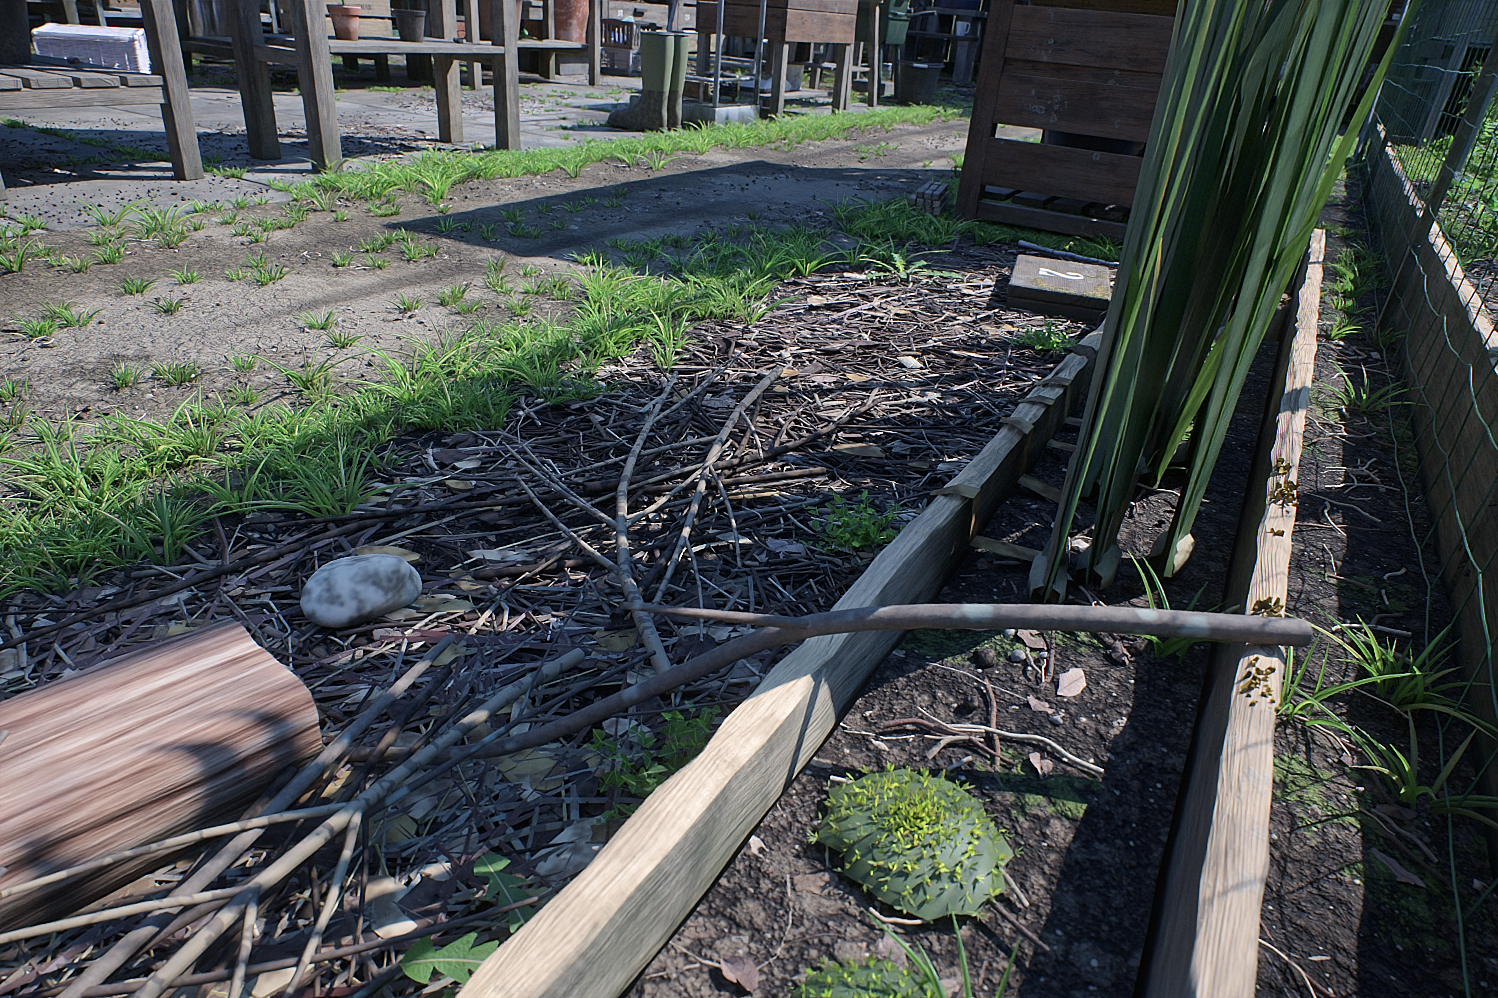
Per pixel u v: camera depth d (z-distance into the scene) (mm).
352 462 1089
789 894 489
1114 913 493
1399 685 790
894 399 1413
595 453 1178
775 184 3057
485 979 377
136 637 771
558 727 627
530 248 2064
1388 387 1433
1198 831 469
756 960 452
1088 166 2404
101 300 1538
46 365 1288
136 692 590
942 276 2080
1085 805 558
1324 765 709
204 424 1154
